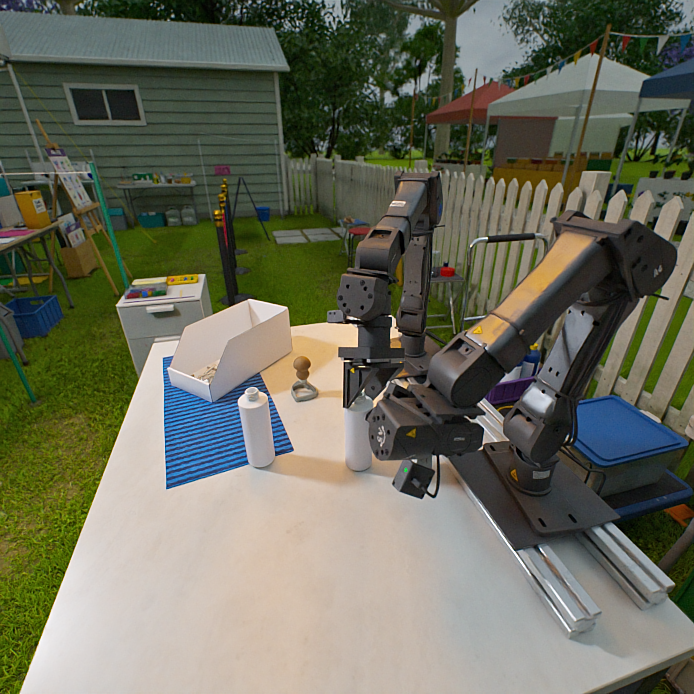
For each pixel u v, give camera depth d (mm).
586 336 488
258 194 7415
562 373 514
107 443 1831
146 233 6309
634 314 1631
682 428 1501
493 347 427
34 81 5871
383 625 488
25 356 2598
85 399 2132
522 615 497
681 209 1411
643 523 1411
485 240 1664
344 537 598
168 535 603
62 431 1898
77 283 4020
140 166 6715
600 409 1420
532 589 526
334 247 5382
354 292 568
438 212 801
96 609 507
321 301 3445
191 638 476
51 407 2075
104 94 6174
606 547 541
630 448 1236
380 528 612
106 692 429
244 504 655
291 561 564
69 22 6685
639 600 501
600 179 1797
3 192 2867
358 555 571
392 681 436
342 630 483
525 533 550
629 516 1252
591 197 1757
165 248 5350
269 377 1016
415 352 987
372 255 622
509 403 1774
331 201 6694
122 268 1924
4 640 1091
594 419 1368
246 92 6644
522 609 503
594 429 1320
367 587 530
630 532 1390
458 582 535
